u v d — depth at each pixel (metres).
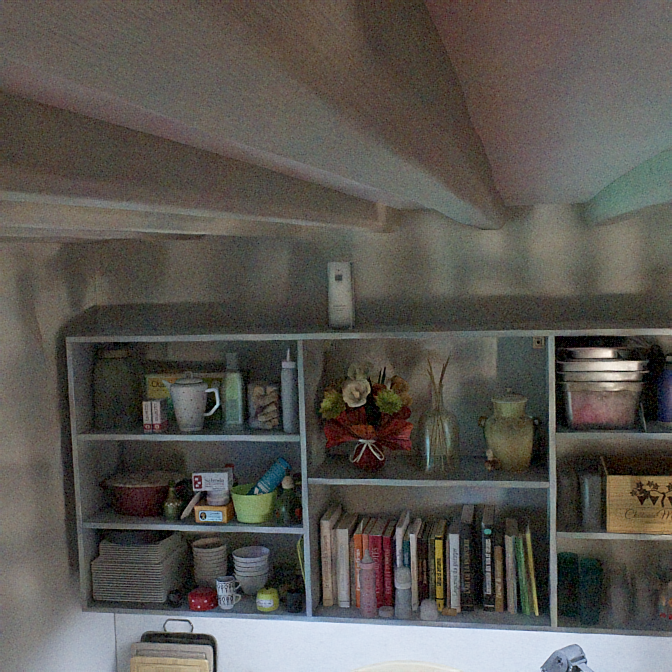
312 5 0.249
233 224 2.451
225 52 0.243
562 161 1.485
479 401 3.171
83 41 0.227
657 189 1.418
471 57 0.644
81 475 3.091
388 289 3.188
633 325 2.812
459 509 3.222
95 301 3.387
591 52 0.640
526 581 2.932
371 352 3.221
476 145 1.055
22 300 2.890
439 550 2.969
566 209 3.056
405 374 3.208
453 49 0.616
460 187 1.007
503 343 3.137
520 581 2.938
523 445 2.884
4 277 2.791
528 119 0.973
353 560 3.050
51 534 3.051
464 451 3.198
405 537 3.024
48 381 3.043
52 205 1.488
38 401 2.979
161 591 3.090
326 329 3.009
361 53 0.321
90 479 3.155
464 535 2.952
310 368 2.998
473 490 3.206
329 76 0.310
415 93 0.456
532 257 3.091
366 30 0.315
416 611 2.993
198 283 3.308
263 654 3.408
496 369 3.150
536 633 3.218
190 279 3.312
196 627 3.445
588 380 2.772
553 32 0.576
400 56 0.407
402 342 3.198
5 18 0.203
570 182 2.005
